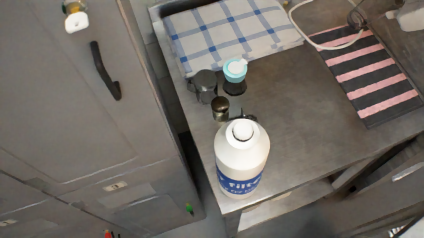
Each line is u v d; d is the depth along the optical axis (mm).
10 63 302
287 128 710
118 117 467
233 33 814
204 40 810
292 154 682
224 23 833
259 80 774
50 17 275
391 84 741
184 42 808
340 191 1467
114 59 358
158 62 1078
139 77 404
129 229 1137
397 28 827
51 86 356
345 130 698
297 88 756
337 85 753
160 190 844
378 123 696
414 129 684
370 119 702
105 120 461
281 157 681
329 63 781
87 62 346
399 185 1496
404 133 682
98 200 750
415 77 749
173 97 1302
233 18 839
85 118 438
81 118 435
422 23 526
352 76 759
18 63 306
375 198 1479
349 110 720
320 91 748
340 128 701
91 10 287
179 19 845
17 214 658
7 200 578
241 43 794
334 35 822
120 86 406
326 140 690
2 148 422
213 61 773
